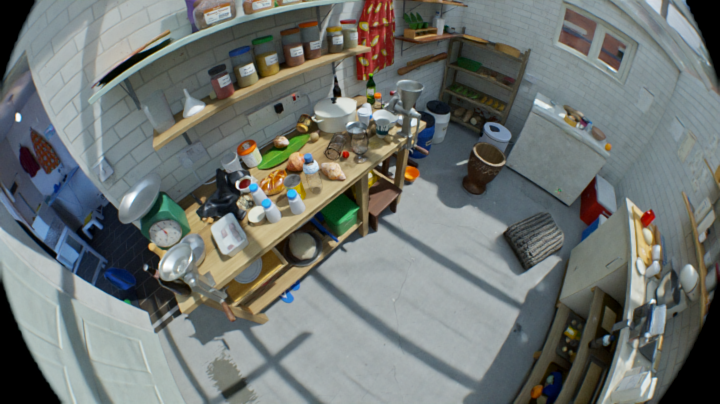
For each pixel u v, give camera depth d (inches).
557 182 70.33
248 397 34.61
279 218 33.55
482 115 107.28
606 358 16.91
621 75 39.88
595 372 16.01
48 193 36.96
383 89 70.04
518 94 85.13
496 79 82.00
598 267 32.89
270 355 44.06
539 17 55.50
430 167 89.54
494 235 66.52
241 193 37.72
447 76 102.26
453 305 52.62
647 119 34.89
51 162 36.26
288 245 56.70
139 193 25.63
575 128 55.47
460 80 104.83
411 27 55.12
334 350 46.09
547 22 54.20
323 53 42.03
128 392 13.26
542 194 76.98
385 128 44.40
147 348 31.83
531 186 80.36
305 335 48.66
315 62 37.66
